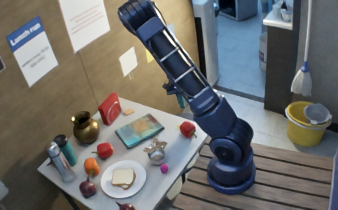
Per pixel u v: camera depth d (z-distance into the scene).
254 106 2.689
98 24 1.629
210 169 1.110
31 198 1.495
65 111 1.591
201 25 2.571
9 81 1.240
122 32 1.817
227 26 4.114
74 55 1.546
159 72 2.276
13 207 1.390
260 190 1.064
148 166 1.380
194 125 1.458
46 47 1.375
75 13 1.468
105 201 1.247
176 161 1.379
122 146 1.511
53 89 1.483
